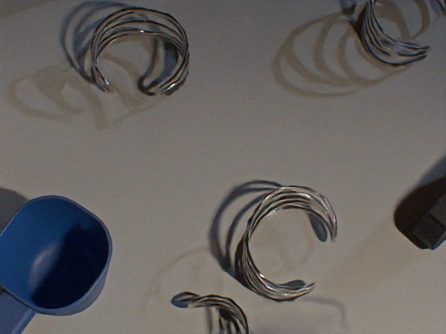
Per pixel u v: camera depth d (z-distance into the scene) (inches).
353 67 28.10
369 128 27.43
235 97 27.86
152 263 26.23
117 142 27.47
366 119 27.53
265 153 27.25
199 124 27.60
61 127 27.68
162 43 28.52
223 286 25.96
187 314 25.73
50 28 28.80
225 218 26.62
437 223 24.91
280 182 26.94
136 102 27.89
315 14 28.73
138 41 28.57
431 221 24.99
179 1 29.00
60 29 28.78
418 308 25.61
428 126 27.41
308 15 28.73
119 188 27.00
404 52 28.23
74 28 28.77
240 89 27.95
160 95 27.43
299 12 28.77
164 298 25.89
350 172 26.99
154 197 26.88
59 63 28.39
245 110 27.71
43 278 26.04
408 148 27.19
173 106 27.81
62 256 26.24
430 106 27.62
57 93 28.05
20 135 27.63
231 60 28.27
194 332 25.55
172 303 25.84
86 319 25.74
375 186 26.83
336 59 28.20
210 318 25.67
